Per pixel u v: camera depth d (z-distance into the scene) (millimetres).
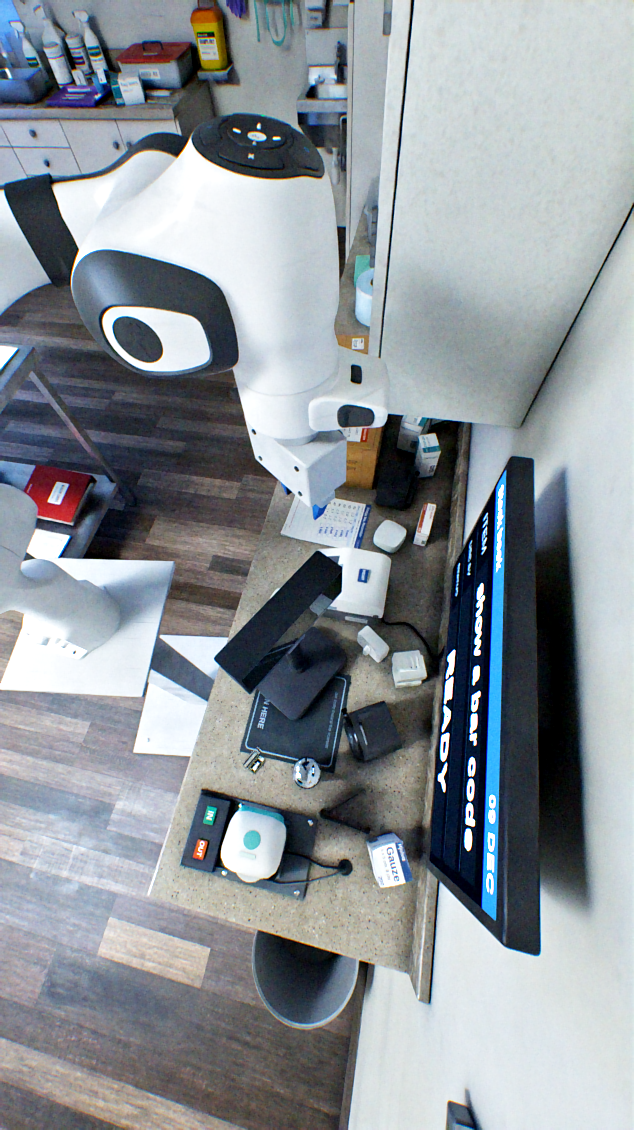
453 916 573
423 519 1007
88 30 2530
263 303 256
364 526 1076
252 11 2407
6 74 2601
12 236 325
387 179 417
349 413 344
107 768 1711
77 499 1987
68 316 3117
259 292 251
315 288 258
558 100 349
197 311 254
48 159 2776
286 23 2370
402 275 491
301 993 1227
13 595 693
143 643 959
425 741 845
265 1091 1277
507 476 414
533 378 570
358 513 1095
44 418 2647
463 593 521
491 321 515
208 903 748
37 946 1467
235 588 2038
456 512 983
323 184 228
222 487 2319
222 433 2499
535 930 254
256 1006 1364
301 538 1072
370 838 769
